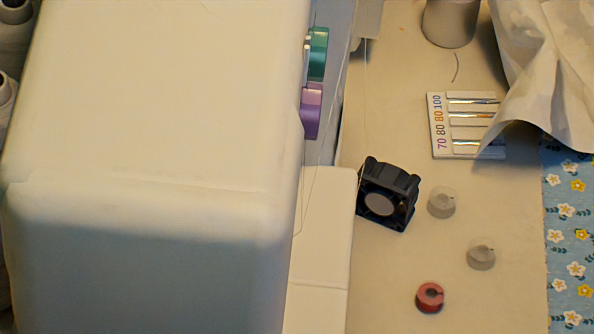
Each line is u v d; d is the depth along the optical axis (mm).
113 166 790
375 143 1208
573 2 1296
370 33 1232
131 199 784
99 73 828
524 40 1201
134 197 784
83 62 832
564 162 1206
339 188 1057
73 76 826
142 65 834
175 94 823
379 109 1230
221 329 835
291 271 1012
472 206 1176
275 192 792
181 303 822
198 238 785
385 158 1200
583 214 1176
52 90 819
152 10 859
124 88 823
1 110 1036
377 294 1121
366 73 1253
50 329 849
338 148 1167
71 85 822
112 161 792
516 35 1206
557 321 1114
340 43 990
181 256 794
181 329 838
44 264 808
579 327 1112
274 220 786
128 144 800
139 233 786
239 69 836
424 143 1211
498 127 1179
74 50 837
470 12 1251
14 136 803
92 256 800
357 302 1116
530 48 1200
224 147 802
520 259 1148
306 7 884
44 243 796
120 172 790
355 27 1229
